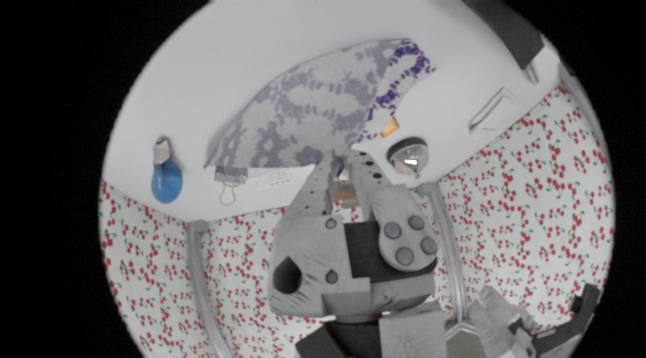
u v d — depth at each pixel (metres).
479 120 0.168
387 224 0.052
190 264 0.228
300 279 0.067
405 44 0.066
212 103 0.070
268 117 0.094
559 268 0.087
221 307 0.256
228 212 0.309
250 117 0.089
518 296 0.191
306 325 0.313
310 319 0.322
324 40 0.061
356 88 0.083
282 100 0.091
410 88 0.122
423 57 0.080
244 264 0.323
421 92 0.131
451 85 0.115
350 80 0.080
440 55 0.075
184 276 0.194
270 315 0.296
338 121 0.102
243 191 0.247
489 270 0.310
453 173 0.418
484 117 0.155
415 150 0.218
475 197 0.351
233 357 0.194
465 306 0.378
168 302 0.097
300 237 0.053
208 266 0.283
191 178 0.139
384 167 0.315
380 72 0.071
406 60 0.087
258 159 0.094
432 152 0.283
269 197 0.311
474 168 0.331
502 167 0.242
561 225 0.097
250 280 0.314
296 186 0.301
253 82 0.076
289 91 0.088
